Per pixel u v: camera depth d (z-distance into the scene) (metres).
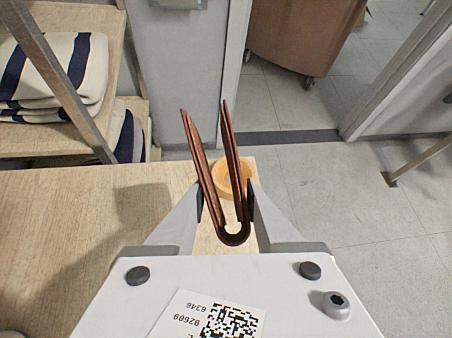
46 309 0.339
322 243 0.093
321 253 0.074
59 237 0.389
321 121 1.768
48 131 0.466
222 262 0.070
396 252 1.317
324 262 0.070
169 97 1.099
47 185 0.431
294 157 1.561
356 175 1.554
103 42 0.552
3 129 0.455
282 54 1.701
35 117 0.455
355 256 1.274
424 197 1.536
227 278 0.064
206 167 0.195
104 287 0.060
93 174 0.453
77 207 0.418
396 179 1.581
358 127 1.543
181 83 1.040
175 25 0.822
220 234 0.158
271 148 1.574
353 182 1.522
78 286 0.358
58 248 0.381
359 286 1.197
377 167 1.612
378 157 1.660
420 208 1.488
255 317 0.052
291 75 2.003
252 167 0.469
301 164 1.540
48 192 0.425
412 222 1.429
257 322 0.051
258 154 1.534
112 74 0.569
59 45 0.499
